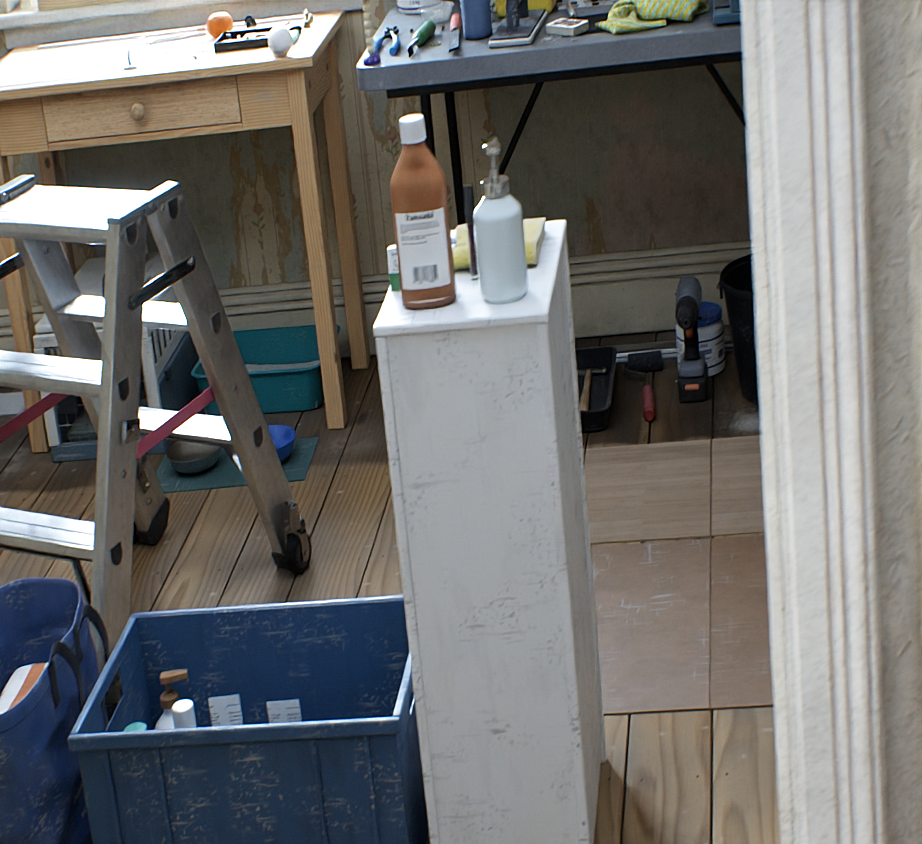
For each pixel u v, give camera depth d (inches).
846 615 59.73
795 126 55.50
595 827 128.64
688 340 185.98
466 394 112.83
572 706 117.86
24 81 185.70
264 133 201.73
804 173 55.88
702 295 200.12
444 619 117.44
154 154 203.95
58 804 127.67
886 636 60.59
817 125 55.23
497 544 115.48
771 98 55.42
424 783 120.82
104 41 196.89
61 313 160.10
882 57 55.19
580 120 197.09
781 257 56.73
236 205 204.51
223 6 197.60
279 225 204.58
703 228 198.88
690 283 184.88
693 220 198.76
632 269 200.55
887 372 57.99
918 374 57.89
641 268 200.38
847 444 57.72
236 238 205.63
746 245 198.37
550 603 116.22
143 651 137.46
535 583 115.94
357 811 122.97
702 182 197.44
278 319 206.90
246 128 183.62
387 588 161.47
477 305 112.75
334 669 135.95
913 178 56.12
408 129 110.36
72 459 193.43
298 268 205.78
